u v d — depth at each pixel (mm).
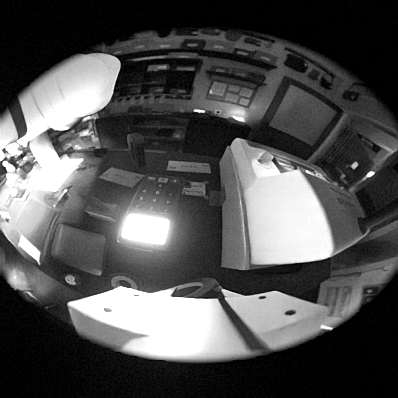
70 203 241
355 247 183
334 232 54
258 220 161
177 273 196
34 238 114
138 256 206
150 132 1378
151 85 829
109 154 410
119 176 339
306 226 81
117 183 320
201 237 263
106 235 219
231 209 253
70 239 176
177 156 454
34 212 160
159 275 185
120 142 1430
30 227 125
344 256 215
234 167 290
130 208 182
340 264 208
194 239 257
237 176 268
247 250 157
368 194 464
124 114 1084
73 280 91
